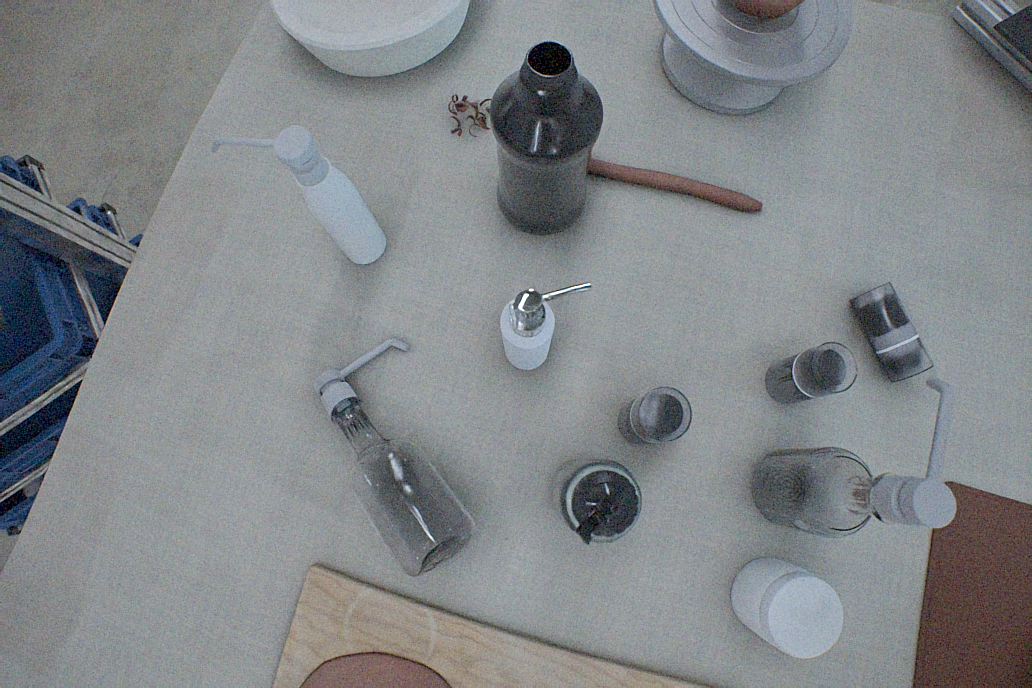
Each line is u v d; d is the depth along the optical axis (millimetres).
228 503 524
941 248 550
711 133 594
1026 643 456
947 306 535
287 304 570
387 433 534
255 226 593
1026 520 480
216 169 615
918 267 547
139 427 547
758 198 573
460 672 468
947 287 540
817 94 602
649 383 533
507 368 543
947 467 497
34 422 885
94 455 542
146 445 542
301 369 553
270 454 534
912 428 508
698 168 584
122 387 558
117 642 496
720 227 567
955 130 584
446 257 573
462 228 580
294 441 536
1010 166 570
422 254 575
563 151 406
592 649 478
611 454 520
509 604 492
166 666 489
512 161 440
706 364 535
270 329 565
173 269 587
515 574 498
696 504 504
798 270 552
